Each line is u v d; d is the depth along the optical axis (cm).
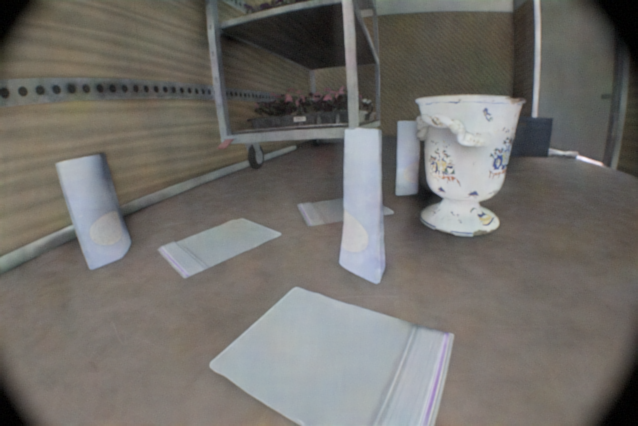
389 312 29.2
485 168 40.7
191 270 40.7
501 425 15.4
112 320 29.2
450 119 37.9
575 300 26.0
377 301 31.2
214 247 48.2
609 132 92.9
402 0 209.5
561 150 141.1
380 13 219.6
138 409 18.4
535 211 53.7
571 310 24.6
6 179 48.4
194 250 47.4
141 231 58.3
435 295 31.1
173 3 93.1
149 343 25.9
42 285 36.4
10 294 33.3
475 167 41.0
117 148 80.4
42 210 58.2
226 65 134.1
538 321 24.3
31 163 54.4
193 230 56.9
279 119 116.7
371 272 35.0
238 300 33.1
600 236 39.3
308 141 265.1
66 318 29.0
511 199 62.5
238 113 149.4
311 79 208.5
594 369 17.2
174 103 103.1
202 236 53.4
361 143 30.5
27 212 54.2
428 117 40.3
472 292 30.8
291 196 77.2
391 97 245.2
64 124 62.0
